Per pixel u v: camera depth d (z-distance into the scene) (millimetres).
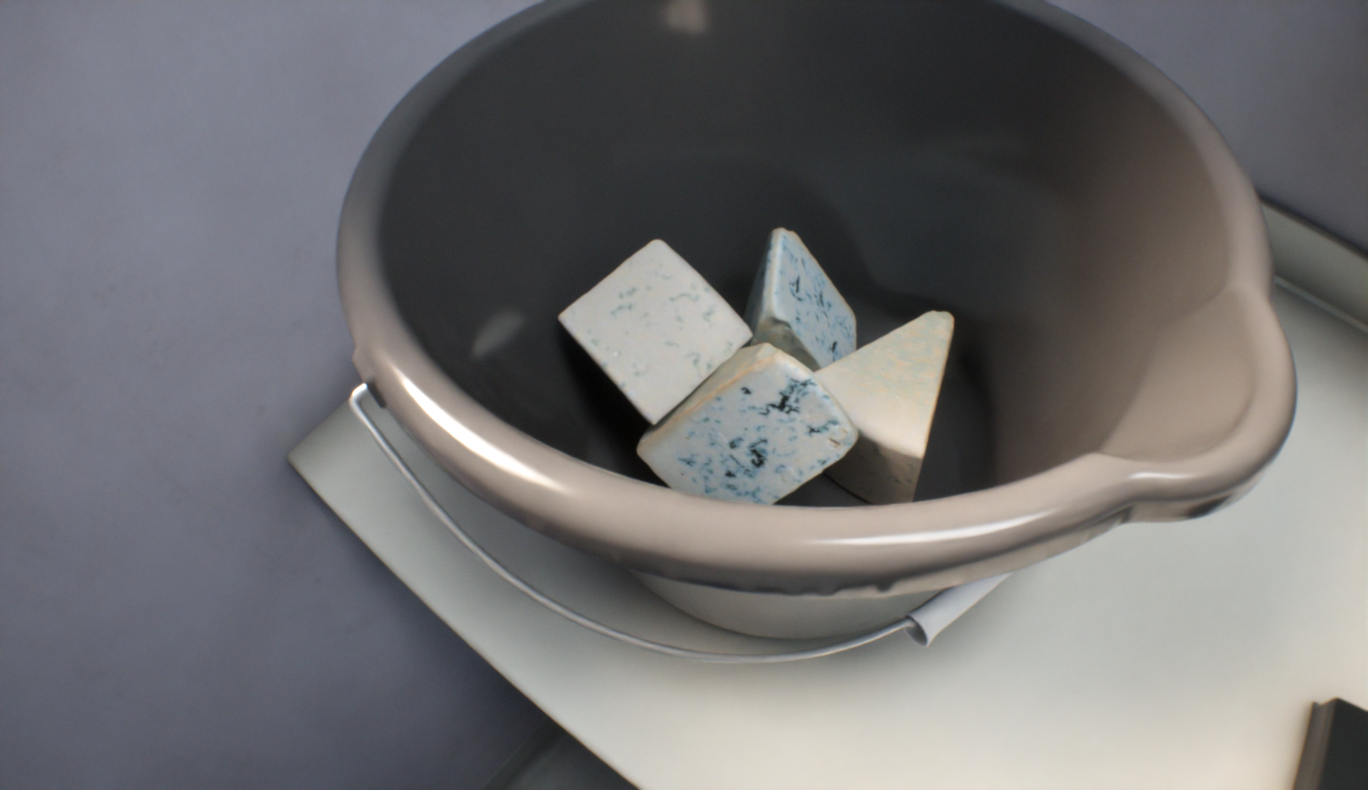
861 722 354
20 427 296
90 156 277
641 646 242
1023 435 387
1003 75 349
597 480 171
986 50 348
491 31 318
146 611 412
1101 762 328
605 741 354
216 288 373
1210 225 237
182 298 357
